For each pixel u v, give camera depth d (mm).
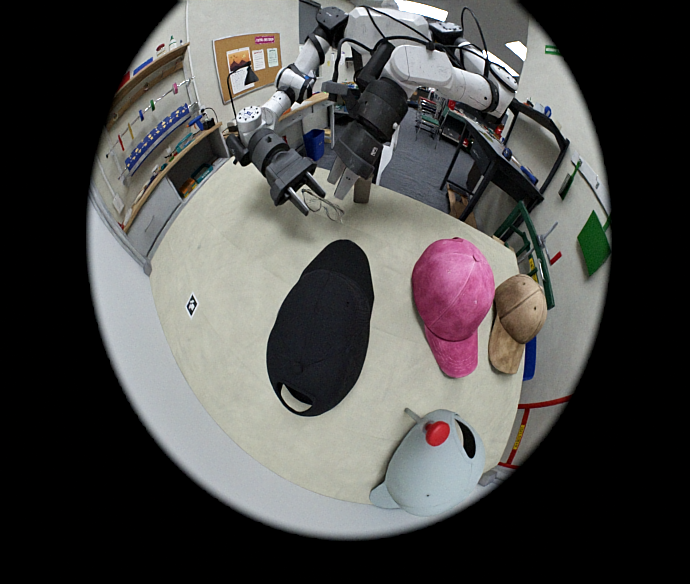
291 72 331
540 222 463
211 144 843
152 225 365
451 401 161
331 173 315
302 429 144
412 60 141
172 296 221
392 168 1907
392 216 412
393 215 414
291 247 346
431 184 1789
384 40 151
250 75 613
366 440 137
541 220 453
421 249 357
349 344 148
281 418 150
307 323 143
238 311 251
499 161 570
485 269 180
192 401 89
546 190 394
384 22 199
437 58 128
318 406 118
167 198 454
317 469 91
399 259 341
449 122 2791
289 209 411
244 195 445
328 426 153
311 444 127
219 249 327
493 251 359
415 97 4866
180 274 264
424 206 443
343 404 180
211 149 895
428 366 213
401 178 1793
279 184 264
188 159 699
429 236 380
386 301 288
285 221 387
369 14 185
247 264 313
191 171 768
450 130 2797
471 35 941
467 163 2424
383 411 171
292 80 342
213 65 490
